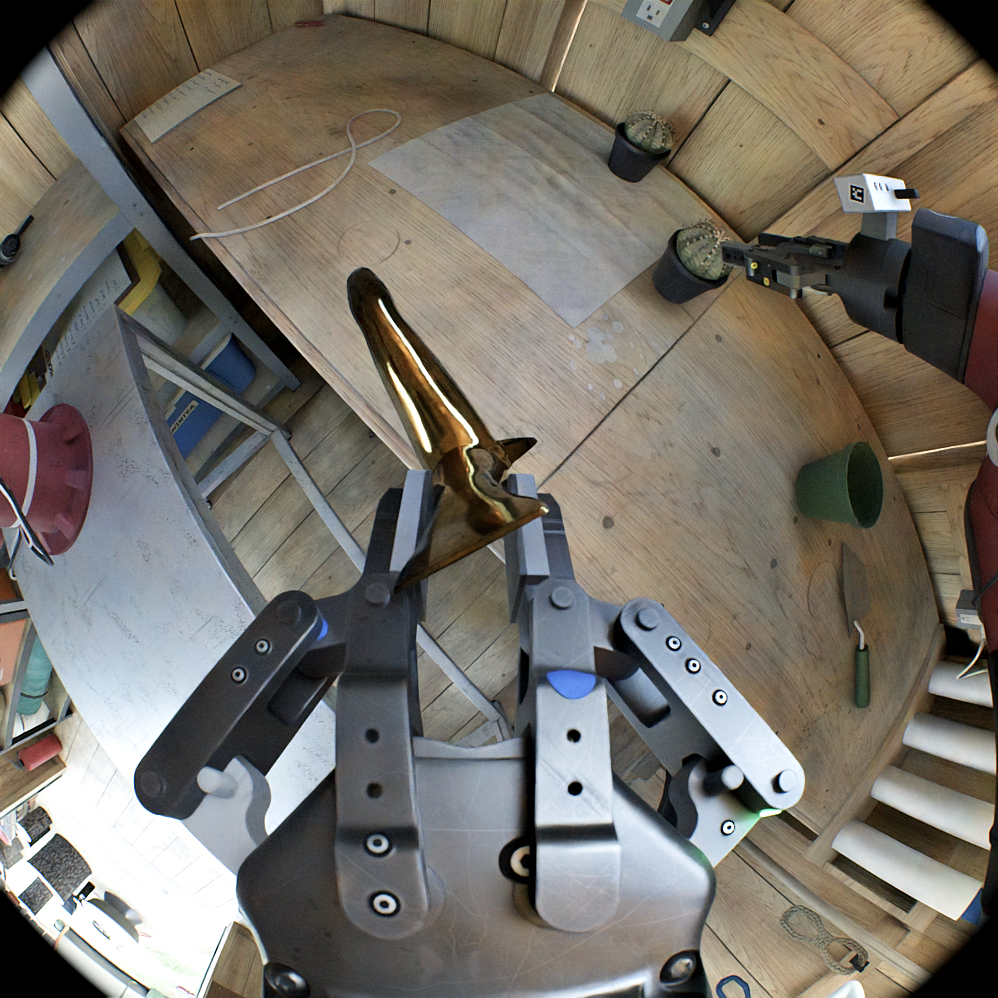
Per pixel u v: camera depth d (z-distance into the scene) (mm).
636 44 283
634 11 194
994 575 111
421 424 126
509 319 359
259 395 1030
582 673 67
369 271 119
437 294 349
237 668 59
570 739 75
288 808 322
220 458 1096
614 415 370
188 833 280
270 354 901
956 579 456
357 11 376
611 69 347
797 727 394
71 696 263
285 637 66
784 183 339
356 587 77
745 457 397
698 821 52
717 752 58
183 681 315
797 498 408
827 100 175
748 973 278
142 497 323
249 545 1097
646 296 390
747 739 58
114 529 311
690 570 373
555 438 358
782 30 130
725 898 548
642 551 365
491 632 1215
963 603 397
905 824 332
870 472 349
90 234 248
